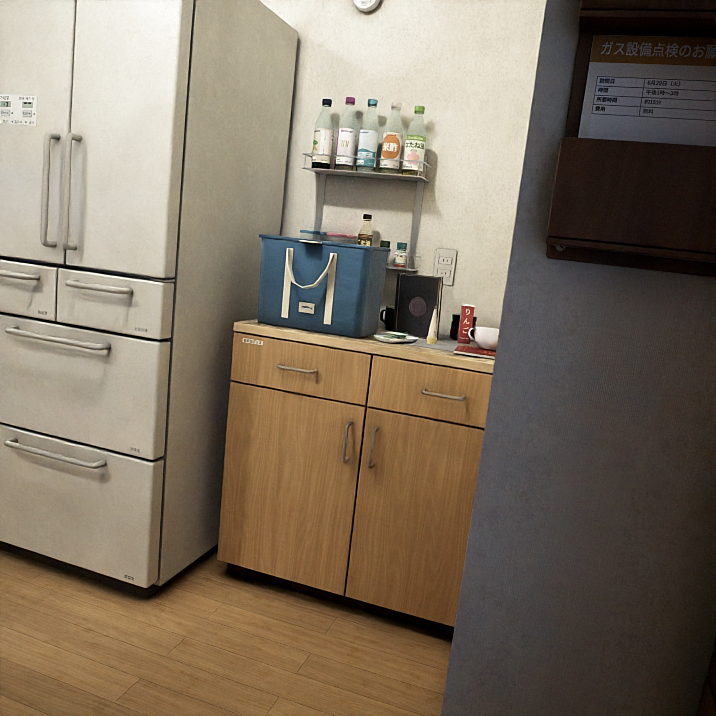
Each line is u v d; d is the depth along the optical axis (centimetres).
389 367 198.9
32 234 203.2
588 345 54.1
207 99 195.6
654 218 47.7
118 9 183.0
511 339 56.1
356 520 209.3
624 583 55.7
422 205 239.4
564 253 53.1
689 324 51.4
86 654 181.2
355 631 207.3
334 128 246.3
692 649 54.5
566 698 58.7
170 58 179.8
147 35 181.1
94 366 202.1
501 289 234.3
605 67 50.0
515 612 59.1
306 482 213.3
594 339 53.9
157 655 184.5
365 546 209.5
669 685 55.5
